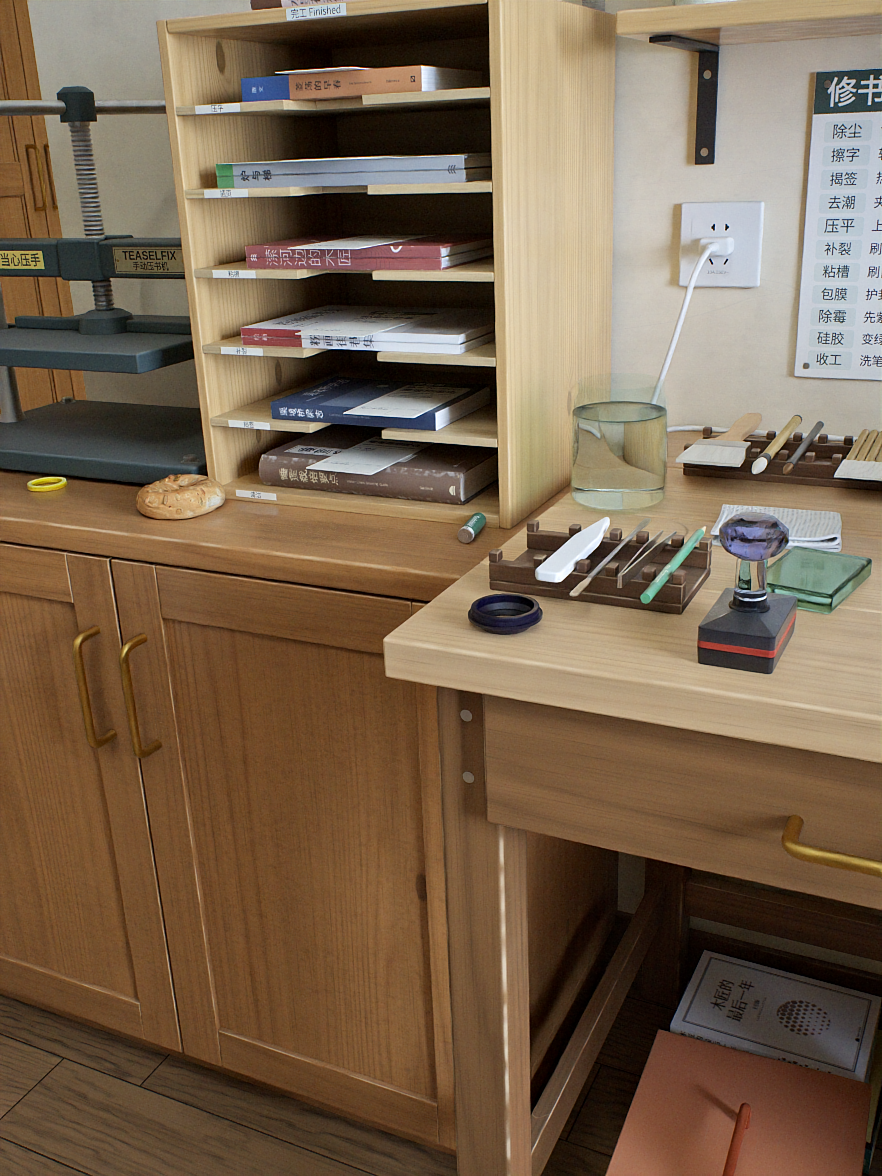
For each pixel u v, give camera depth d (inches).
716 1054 49.98
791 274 47.53
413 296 54.09
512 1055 35.90
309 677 43.18
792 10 36.65
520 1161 38.02
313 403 45.51
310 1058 50.47
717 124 46.80
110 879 52.30
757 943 59.19
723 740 28.11
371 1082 49.07
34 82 115.46
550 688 29.13
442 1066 46.84
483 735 31.74
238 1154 51.85
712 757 28.40
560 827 31.09
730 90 46.17
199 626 44.69
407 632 31.16
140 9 56.22
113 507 47.58
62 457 51.34
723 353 49.80
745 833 28.72
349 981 47.83
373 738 42.85
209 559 42.90
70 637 48.02
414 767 42.48
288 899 47.74
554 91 41.46
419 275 40.97
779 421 49.76
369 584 40.16
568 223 44.35
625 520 39.57
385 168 40.65
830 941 54.72
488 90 37.70
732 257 47.95
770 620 28.29
